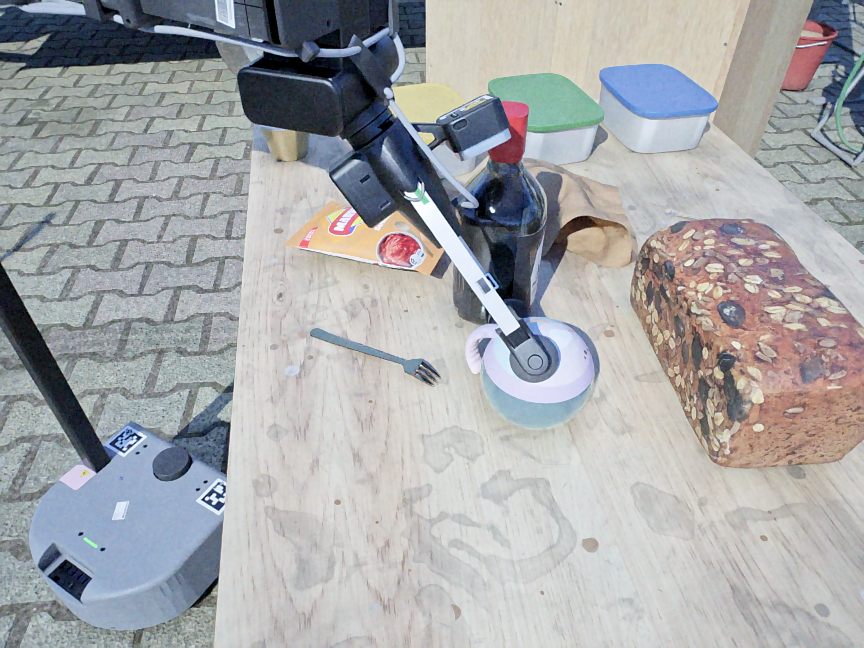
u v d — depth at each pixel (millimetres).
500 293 602
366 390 614
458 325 683
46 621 1209
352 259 743
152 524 1181
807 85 3100
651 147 966
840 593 467
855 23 3860
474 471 545
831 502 524
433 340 666
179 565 1127
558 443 567
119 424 1561
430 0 1604
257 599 463
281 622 451
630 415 592
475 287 480
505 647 439
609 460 554
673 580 474
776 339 493
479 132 467
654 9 1239
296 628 448
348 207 785
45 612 1221
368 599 463
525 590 468
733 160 959
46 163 2540
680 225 627
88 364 1712
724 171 934
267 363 641
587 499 525
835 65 3352
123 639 1184
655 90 983
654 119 933
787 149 2641
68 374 1687
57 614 1220
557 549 492
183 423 1568
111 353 1743
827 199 2352
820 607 459
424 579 474
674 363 599
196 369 1700
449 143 476
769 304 523
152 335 1798
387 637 443
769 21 1243
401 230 734
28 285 1963
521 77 1019
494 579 474
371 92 431
